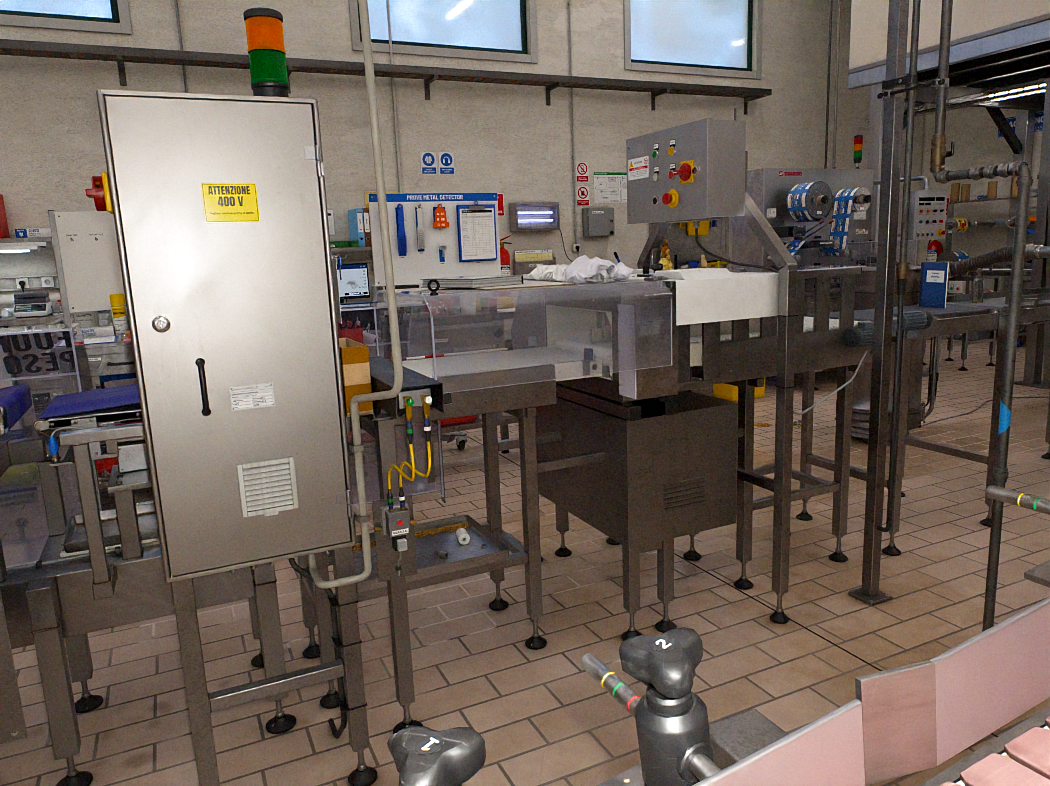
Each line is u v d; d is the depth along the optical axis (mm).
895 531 2953
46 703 1766
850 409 2825
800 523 3331
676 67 7744
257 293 1523
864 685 397
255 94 1495
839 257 6708
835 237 6421
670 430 2331
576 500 2611
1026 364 6061
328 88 6357
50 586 1735
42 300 5385
